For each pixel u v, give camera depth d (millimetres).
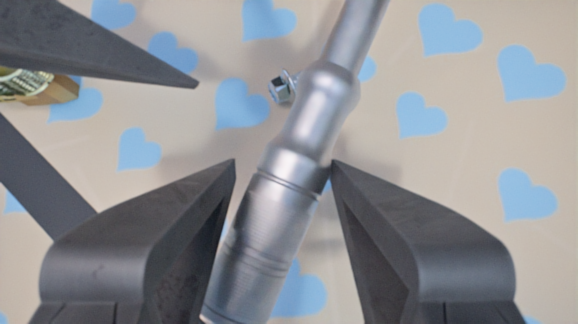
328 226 219
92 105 255
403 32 247
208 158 237
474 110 229
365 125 233
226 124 242
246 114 242
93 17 274
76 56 95
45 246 233
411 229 82
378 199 100
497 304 72
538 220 209
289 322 208
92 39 96
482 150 222
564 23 237
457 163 221
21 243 235
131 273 70
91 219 83
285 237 127
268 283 127
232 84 249
